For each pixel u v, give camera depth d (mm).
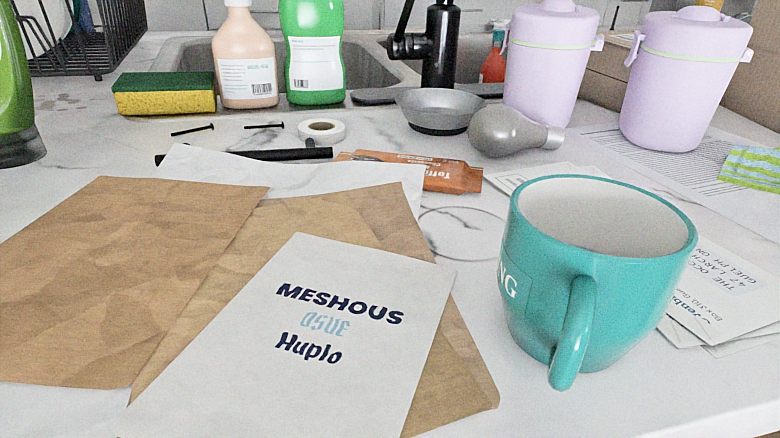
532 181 264
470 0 2419
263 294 296
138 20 891
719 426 242
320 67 609
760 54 635
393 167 441
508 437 222
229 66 577
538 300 229
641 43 529
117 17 739
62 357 251
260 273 314
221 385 236
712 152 542
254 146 513
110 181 426
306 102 628
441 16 621
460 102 610
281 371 245
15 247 335
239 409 225
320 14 576
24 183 421
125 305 286
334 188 424
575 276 211
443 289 309
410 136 555
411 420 225
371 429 218
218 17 2142
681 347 273
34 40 675
